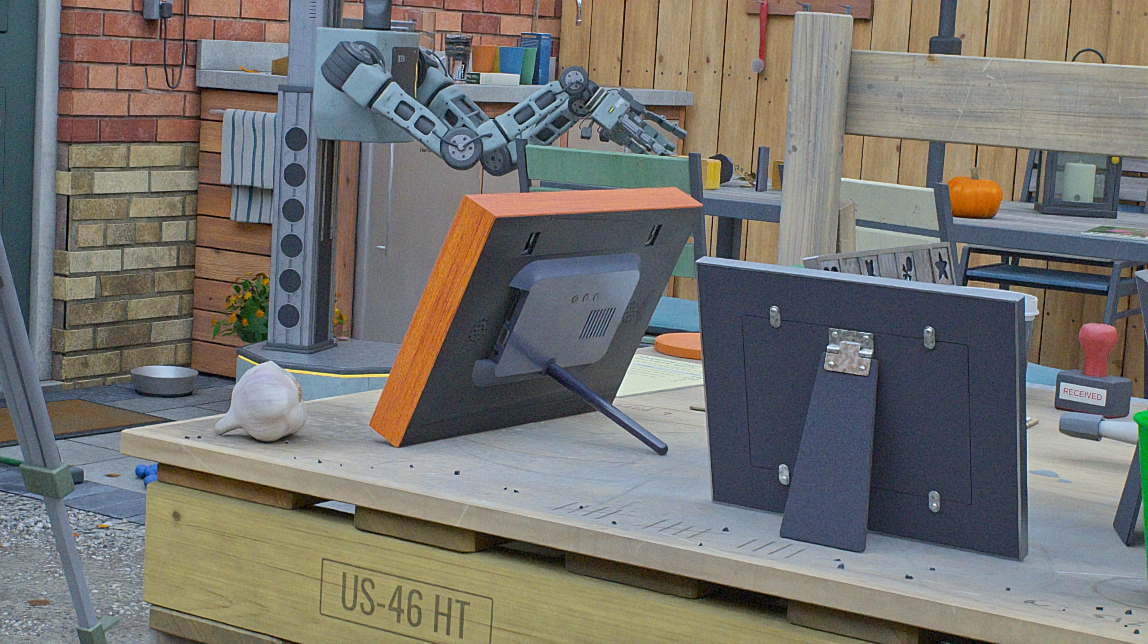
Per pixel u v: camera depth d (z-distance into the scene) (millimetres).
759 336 1347
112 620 3453
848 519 1299
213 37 6445
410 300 6361
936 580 1238
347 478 1426
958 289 1264
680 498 1422
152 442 1524
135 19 6163
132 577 4100
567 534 1330
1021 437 1269
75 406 5802
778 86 7459
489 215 1472
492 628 1378
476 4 7504
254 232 6334
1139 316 6802
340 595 1448
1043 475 1579
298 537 1466
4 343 3205
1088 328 1868
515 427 1646
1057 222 4685
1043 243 4367
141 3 6174
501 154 5362
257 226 6326
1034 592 1224
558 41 7952
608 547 1313
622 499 1408
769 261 7529
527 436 1612
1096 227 4522
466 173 6516
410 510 1398
